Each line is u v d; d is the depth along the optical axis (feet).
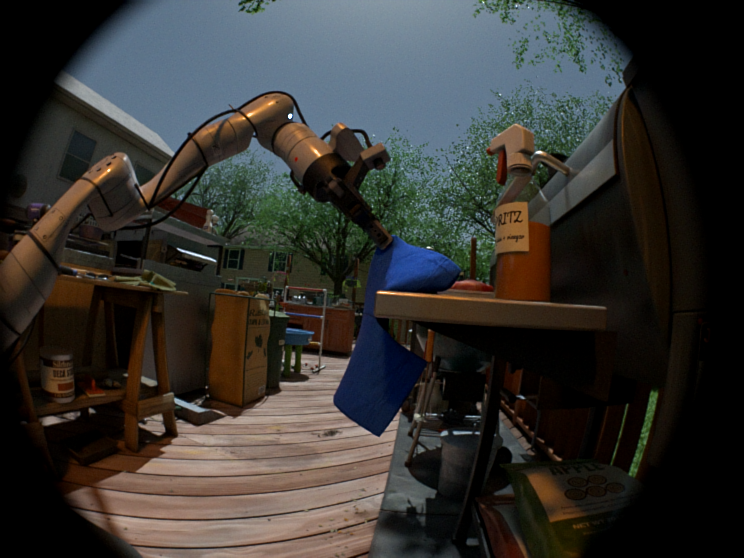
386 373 1.164
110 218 1.223
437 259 1.274
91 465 2.722
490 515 2.047
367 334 1.249
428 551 2.505
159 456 3.754
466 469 3.601
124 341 5.347
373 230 1.399
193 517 2.598
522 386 2.013
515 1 13.221
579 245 1.194
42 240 0.843
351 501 3.667
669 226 0.652
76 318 4.425
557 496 1.528
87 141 20.267
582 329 0.846
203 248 29.522
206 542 2.229
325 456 5.049
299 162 1.503
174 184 1.444
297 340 11.116
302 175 1.511
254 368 7.677
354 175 1.474
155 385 4.536
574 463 2.298
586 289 1.191
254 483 3.757
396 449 5.555
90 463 2.739
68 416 3.691
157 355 4.514
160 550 1.832
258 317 7.791
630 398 1.482
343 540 2.731
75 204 0.979
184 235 7.141
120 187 1.185
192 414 5.446
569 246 1.303
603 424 3.047
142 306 4.144
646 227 0.714
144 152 28.637
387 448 5.618
